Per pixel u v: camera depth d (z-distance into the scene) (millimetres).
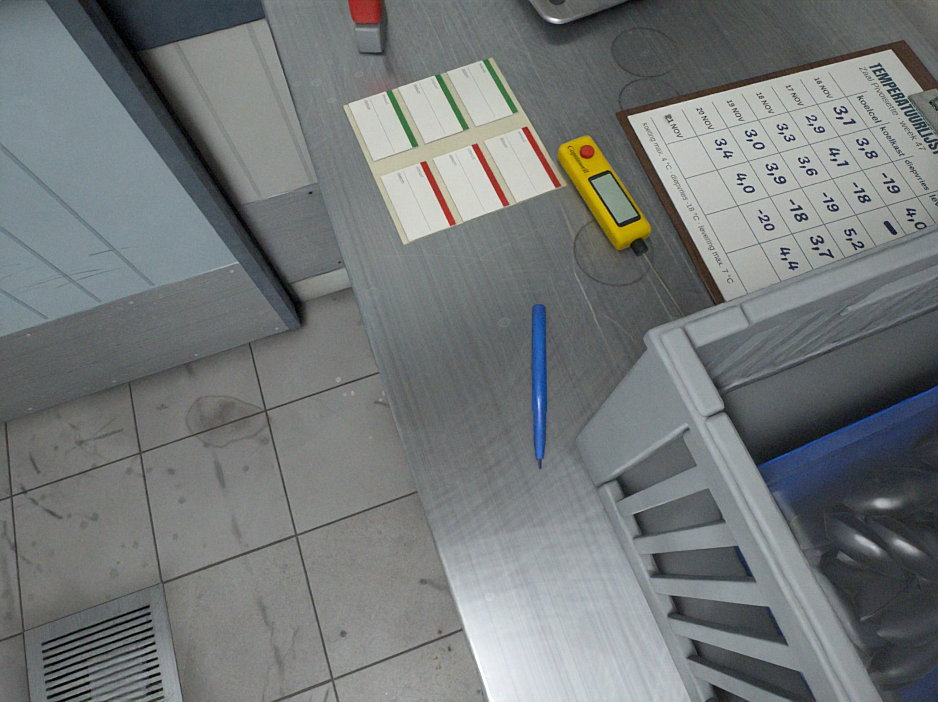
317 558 1269
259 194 1088
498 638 402
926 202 521
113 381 1361
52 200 835
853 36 602
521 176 537
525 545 424
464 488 439
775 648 244
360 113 564
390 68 588
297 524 1294
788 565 213
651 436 293
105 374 1323
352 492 1319
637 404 296
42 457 1350
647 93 575
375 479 1329
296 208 1159
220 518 1300
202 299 1191
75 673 1189
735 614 399
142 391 1407
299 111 569
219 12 749
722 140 547
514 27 607
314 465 1341
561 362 474
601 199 506
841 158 539
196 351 1374
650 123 554
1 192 791
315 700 1171
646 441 301
